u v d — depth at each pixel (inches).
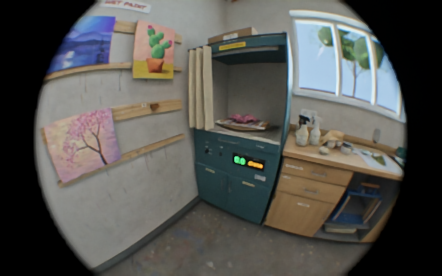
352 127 32.58
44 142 7.56
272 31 38.43
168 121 35.93
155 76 26.81
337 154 25.22
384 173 12.93
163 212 38.88
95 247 15.05
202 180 48.97
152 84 28.60
